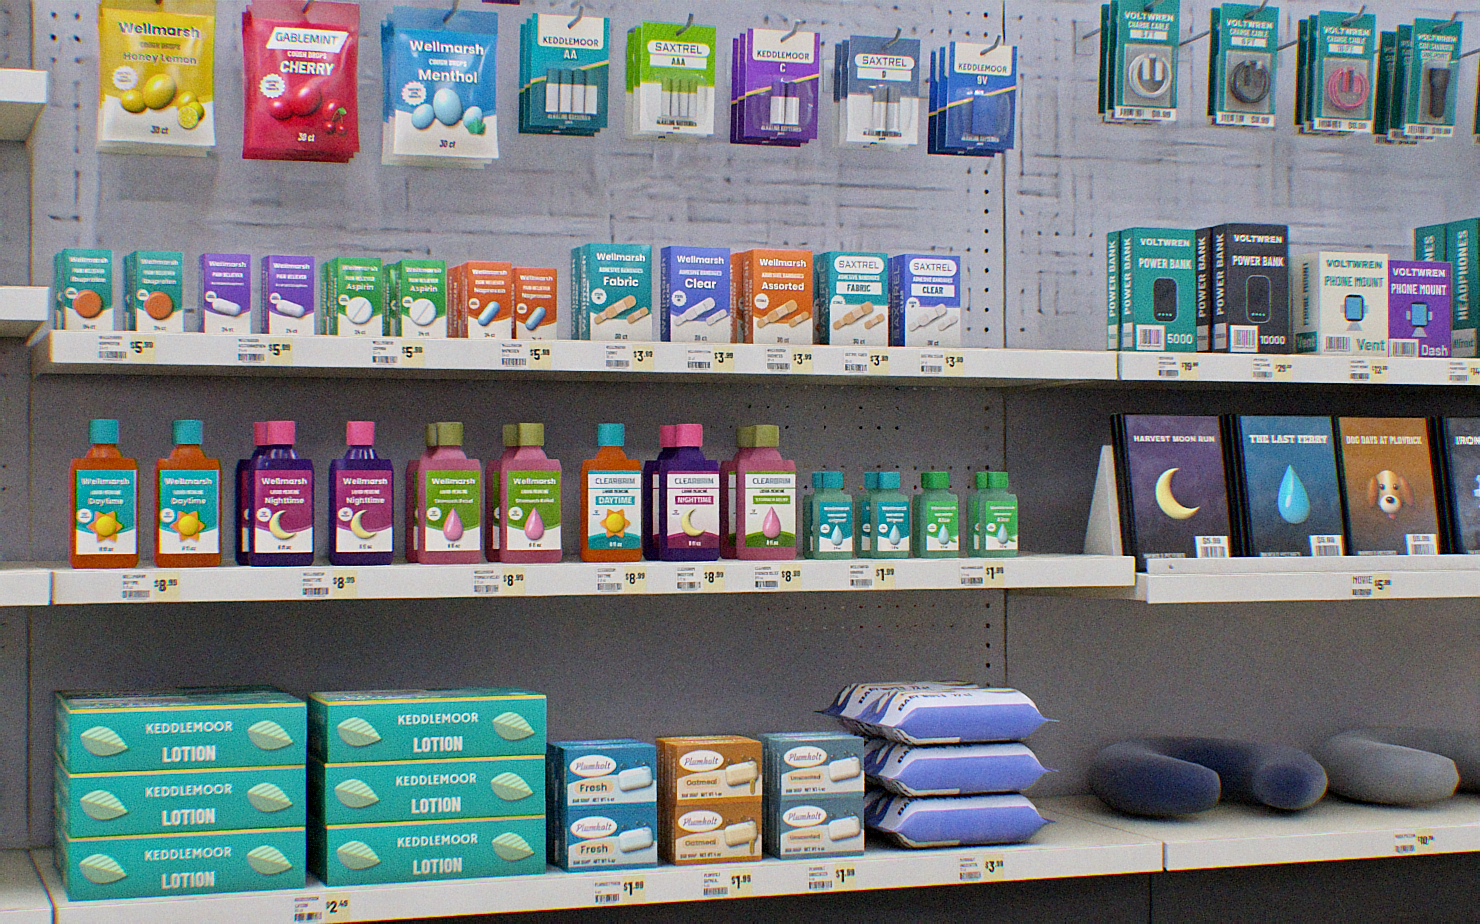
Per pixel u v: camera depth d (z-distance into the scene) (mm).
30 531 2695
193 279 2756
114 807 2347
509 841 2484
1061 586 2748
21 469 2688
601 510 2585
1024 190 3121
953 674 3075
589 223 2919
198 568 2420
